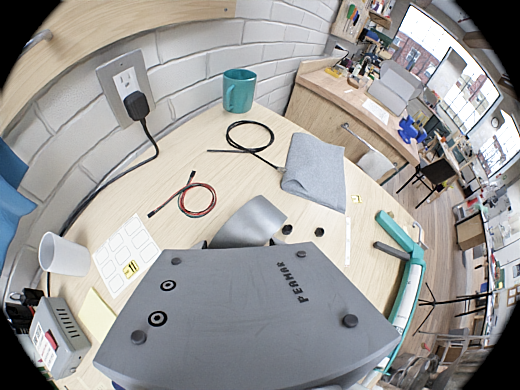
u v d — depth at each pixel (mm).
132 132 251
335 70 740
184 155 298
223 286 68
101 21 54
